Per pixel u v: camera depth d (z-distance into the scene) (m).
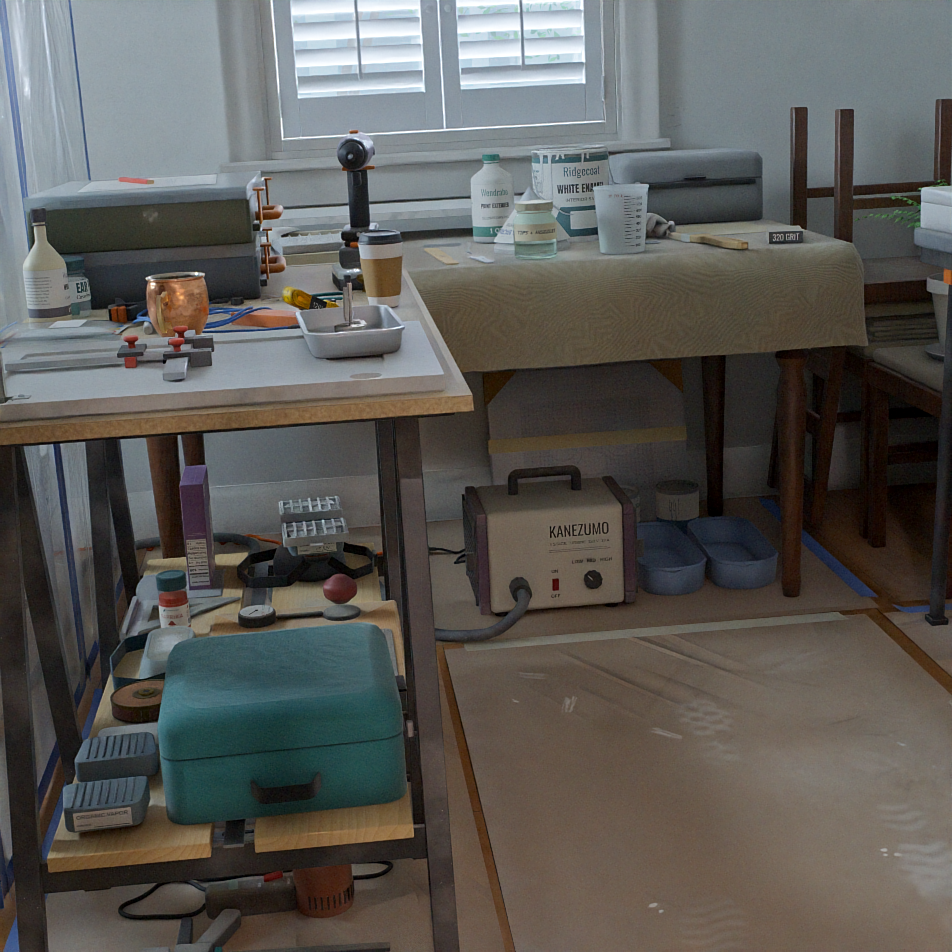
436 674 1.809
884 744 2.548
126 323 2.203
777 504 3.972
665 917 2.062
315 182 3.733
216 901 2.101
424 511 1.817
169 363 1.697
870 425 3.525
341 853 1.799
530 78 3.771
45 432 1.543
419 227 3.803
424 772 1.803
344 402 1.573
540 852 2.253
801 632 3.068
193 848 1.749
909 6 3.793
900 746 2.537
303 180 3.729
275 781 1.793
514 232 3.009
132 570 2.779
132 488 3.892
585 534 3.204
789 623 3.118
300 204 3.743
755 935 2.009
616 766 2.519
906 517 3.801
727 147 3.833
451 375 1.687
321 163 3.690
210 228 2.342
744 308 2.994
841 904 2.072
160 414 1.561
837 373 3.552
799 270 2.992
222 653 1.961
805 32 3.782
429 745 1.805
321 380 1.595
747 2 3.749
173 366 1.677
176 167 3.705
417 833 1.803
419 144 3.753
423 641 1.810
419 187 3.762
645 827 2.311
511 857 2.243
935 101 3.859
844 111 3.401
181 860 1.780
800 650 2.974
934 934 1.989
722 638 3.058
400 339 1.734
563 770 2.514
